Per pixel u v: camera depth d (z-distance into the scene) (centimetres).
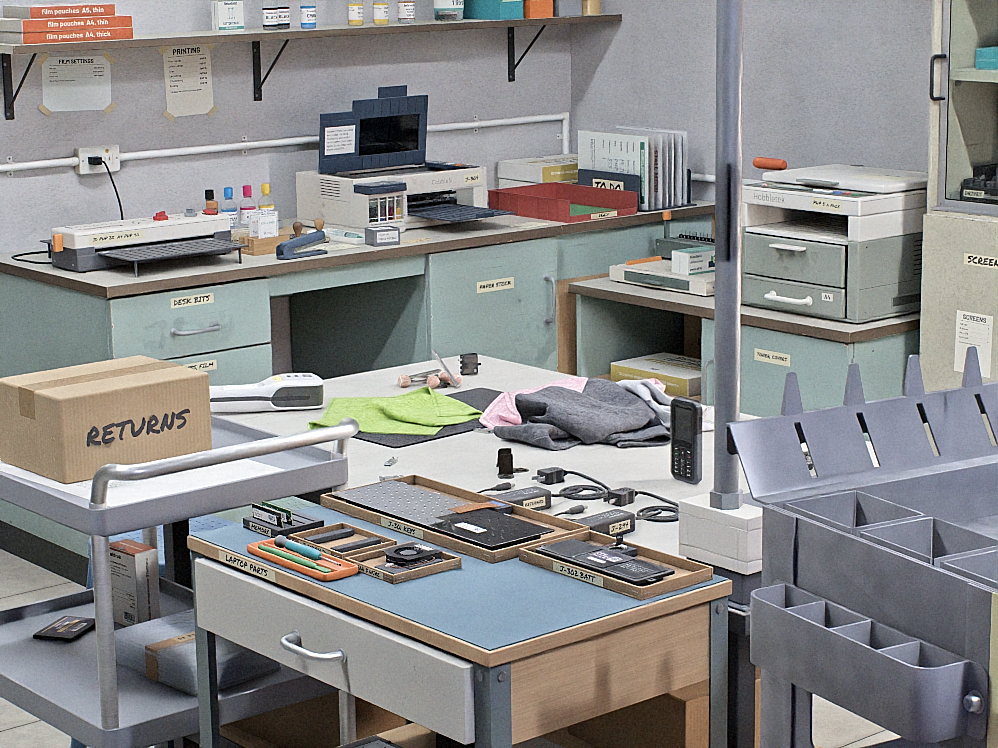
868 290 512.5
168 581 360.7
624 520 292.6
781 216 543.5
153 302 497.7
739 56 250.8
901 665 179.0
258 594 265.4
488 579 257.6
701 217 616.4
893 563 187.5
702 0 612.5
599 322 586.5
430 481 298.5
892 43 561.5
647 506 307.3
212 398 367.1
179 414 319.7
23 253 537.2
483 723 235.4
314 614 256.1
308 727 352.3
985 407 223.2
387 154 587.8
